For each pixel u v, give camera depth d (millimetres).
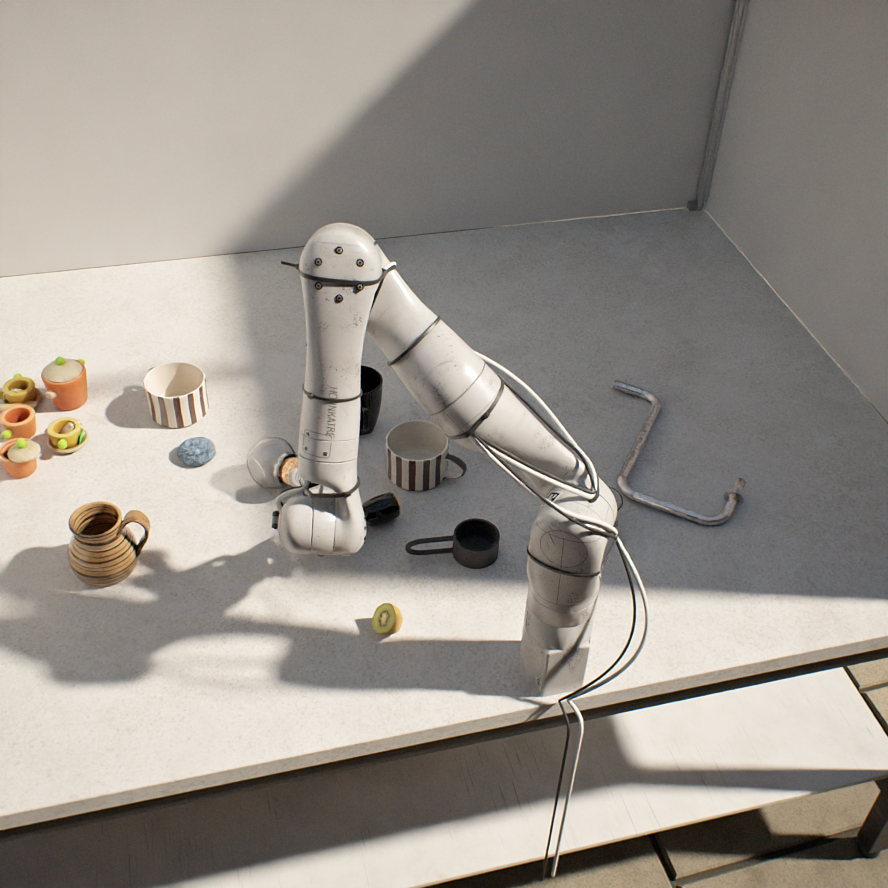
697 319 2208
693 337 2160
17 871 1837
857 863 2166
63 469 1805
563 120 2323
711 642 1587
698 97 2372
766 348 2142
